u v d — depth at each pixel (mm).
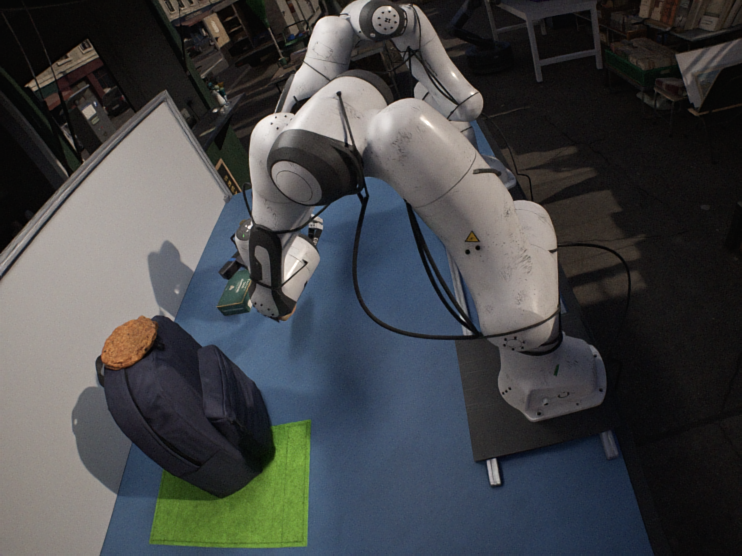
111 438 1003
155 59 2668
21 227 2937
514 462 719
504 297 491
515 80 3720
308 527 755
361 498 769
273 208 612
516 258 488
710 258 1646
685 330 1475
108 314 1130
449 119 1081
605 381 726
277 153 438
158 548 799
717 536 965
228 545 765
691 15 2073
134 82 2774
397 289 1154
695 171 2064
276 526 772
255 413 894
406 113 427
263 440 870
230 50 8169
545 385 694
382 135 436
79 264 1055
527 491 671
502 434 742
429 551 652
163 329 798
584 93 3131
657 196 2047
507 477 703
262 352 1161
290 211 618
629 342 1554
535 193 2426
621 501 590
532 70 3787
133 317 1235
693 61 1953
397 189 482
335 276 1287
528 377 691
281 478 854
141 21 2439
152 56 2647
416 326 1038
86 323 1035
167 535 818
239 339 1235
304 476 841
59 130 3032
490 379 835
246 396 902
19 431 741
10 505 681
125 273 1244
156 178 1504
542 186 2450
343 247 1379
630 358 1505
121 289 1210
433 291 1102
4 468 689
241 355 1181
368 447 847
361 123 460
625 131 2569
